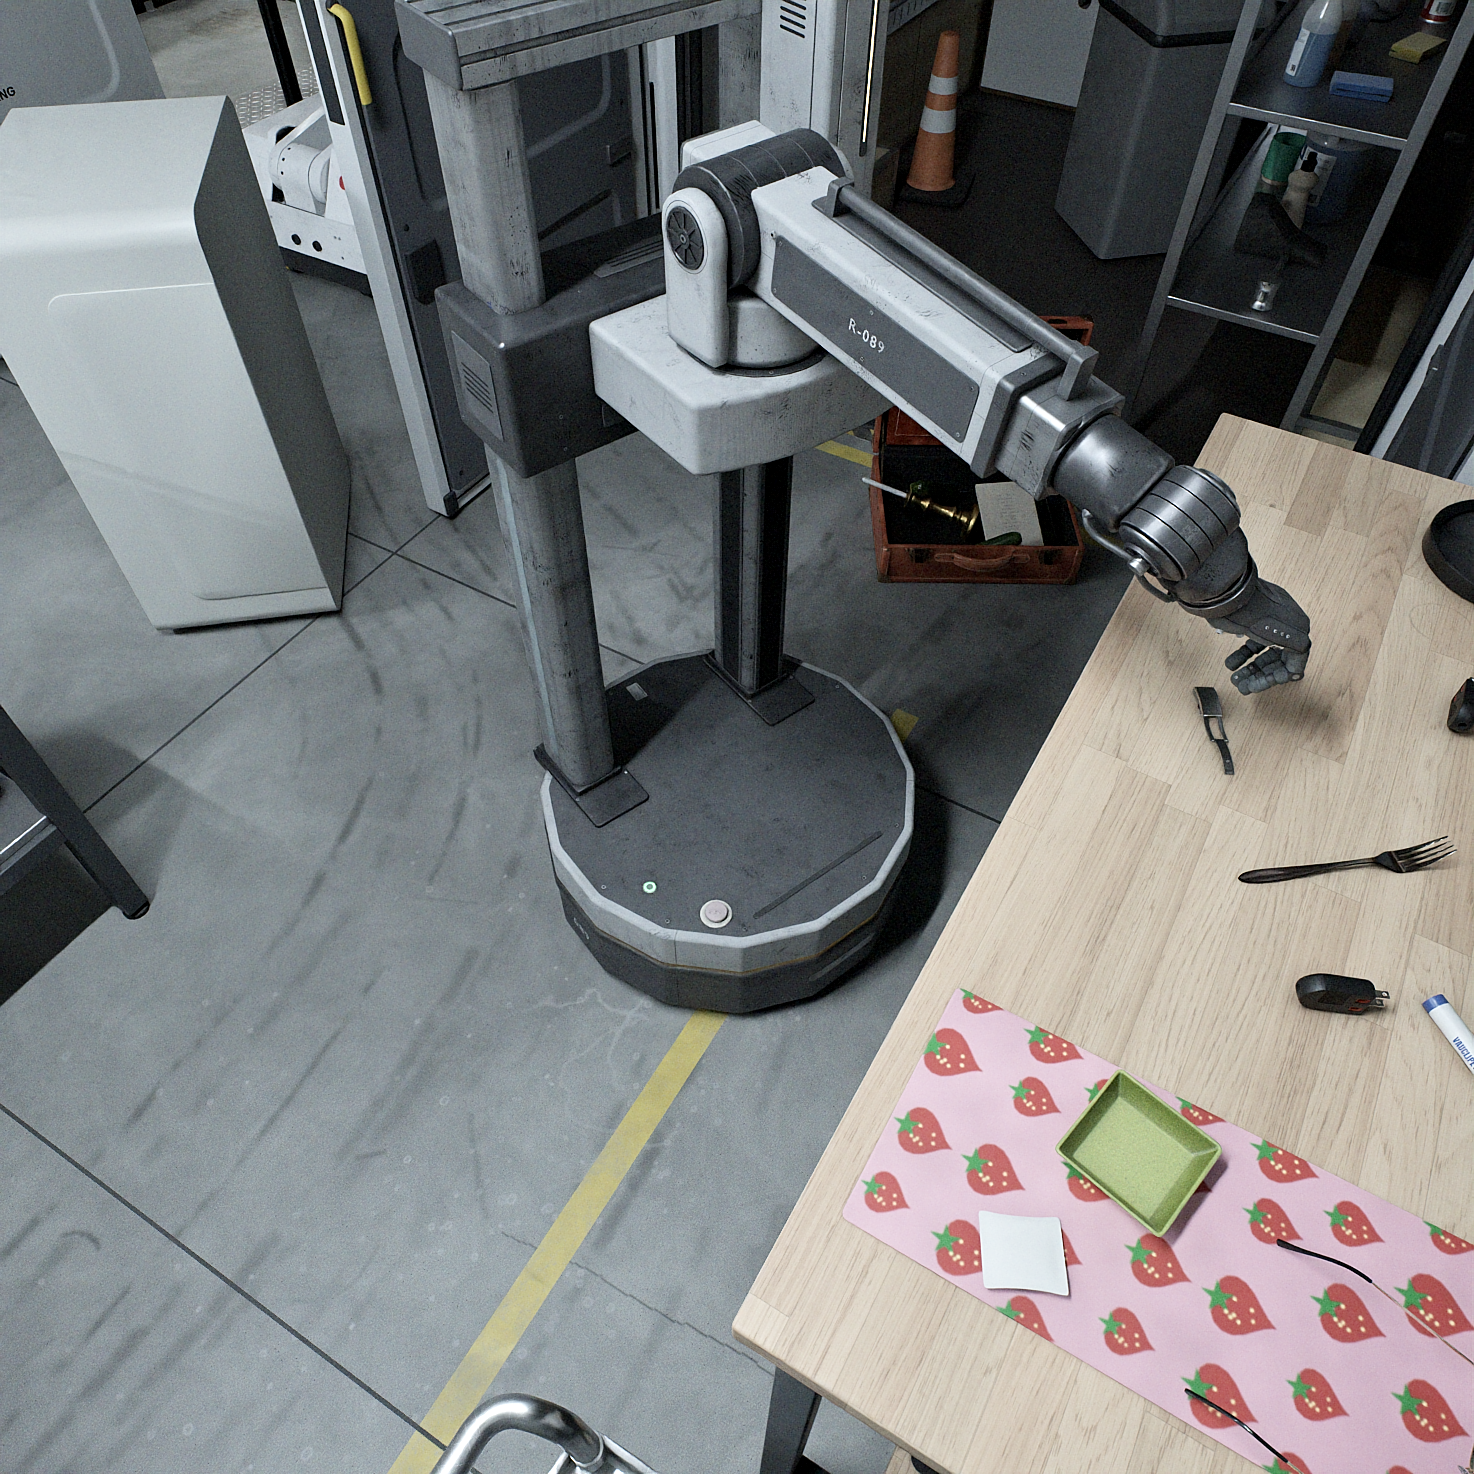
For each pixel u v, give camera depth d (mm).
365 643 2368
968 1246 764
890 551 2427
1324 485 1310
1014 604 2456
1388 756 1047
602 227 2662
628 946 1720
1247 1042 863
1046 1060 851
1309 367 2436
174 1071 1759
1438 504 1288
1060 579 2484
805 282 997
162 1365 1496
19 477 2726
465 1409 1464
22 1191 1640
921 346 922
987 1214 775
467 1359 1502
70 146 1892
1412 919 934
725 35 1205
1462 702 1048
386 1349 1509
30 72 3279
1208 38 2976
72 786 2120
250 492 2117
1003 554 2431
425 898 1965
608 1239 1601
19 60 3241
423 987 1854
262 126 3146
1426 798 1015
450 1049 1785
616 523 2626
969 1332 732
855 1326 734
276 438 2069
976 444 930
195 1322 1529
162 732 2207
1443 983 896
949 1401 706
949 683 2303
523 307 1173
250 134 3114
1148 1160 797
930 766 2162
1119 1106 822
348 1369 1494
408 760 2164
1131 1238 768
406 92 2016
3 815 1707
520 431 1215
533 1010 1829
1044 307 3267
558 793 1800
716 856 1723
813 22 1073
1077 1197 785
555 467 1330
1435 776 1032
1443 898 947
